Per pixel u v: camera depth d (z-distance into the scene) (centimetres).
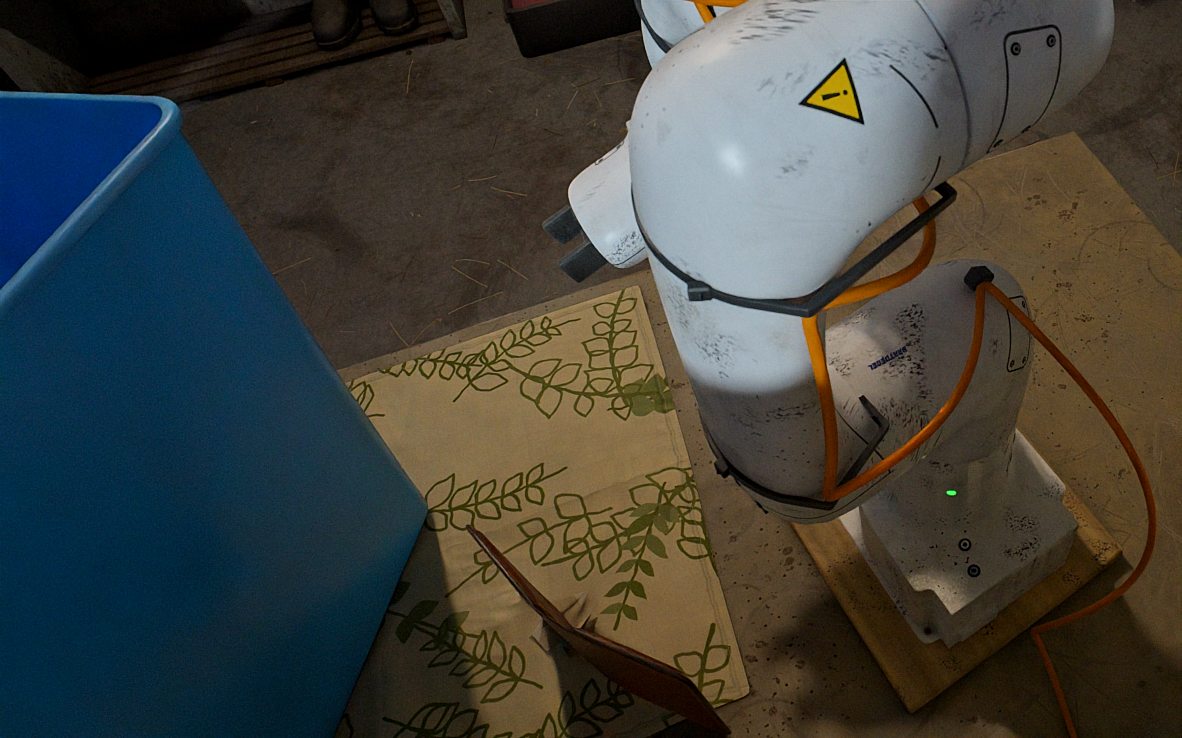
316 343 48.6
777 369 27.5
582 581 60.3
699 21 40.1
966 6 25.7
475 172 192.0
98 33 208.7
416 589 59.0
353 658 53.3
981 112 26.4
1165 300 80.6
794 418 30.0
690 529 63.5
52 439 31.7
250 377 42.9
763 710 55.3
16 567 30.3
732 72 22.7
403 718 52.7
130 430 35.5
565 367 72.5
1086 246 84.8
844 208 24.3
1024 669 57.9
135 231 35.1
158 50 212.4
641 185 24.4
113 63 208.1
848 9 24.3
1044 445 69.9
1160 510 66.3
